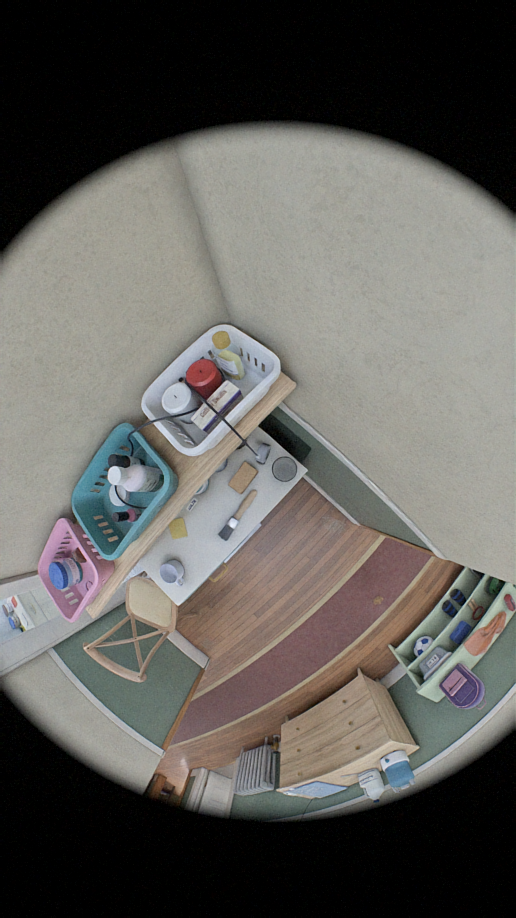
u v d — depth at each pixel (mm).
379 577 1536
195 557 778
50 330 150
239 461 812
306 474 1503
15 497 226
